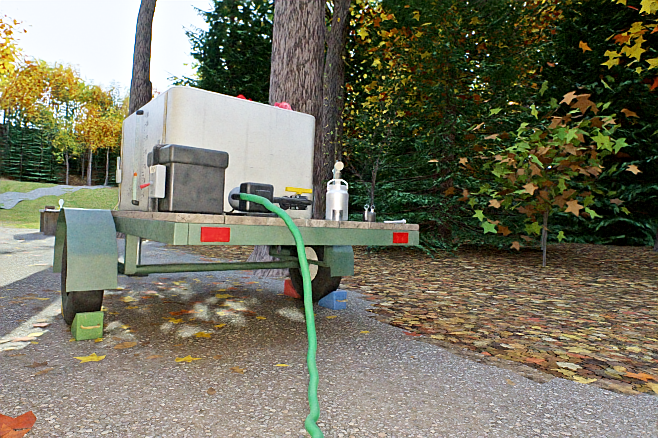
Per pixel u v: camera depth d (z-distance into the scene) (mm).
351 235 1580
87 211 1756
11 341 1541
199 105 1780
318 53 3920
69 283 1563
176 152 1424
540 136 4857
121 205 2404
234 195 1593
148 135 2005
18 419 977
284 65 3834
